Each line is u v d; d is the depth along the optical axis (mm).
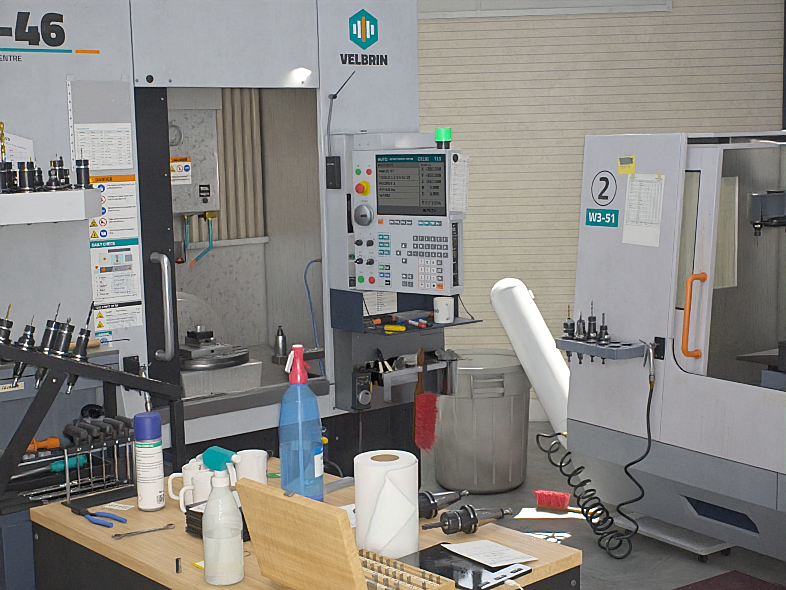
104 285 4282
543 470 6478
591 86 7297
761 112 7233
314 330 5566
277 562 2357
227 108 5839
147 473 2915
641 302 5125
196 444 4583
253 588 2412
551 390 5768
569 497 5989
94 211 4034
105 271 4279
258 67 4591
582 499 5952
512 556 2540
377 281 4671
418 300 5164
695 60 7225
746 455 4674
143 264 4419
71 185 4092
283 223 5915
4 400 3877
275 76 4640
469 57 7334
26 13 4027
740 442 4697
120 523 2843
